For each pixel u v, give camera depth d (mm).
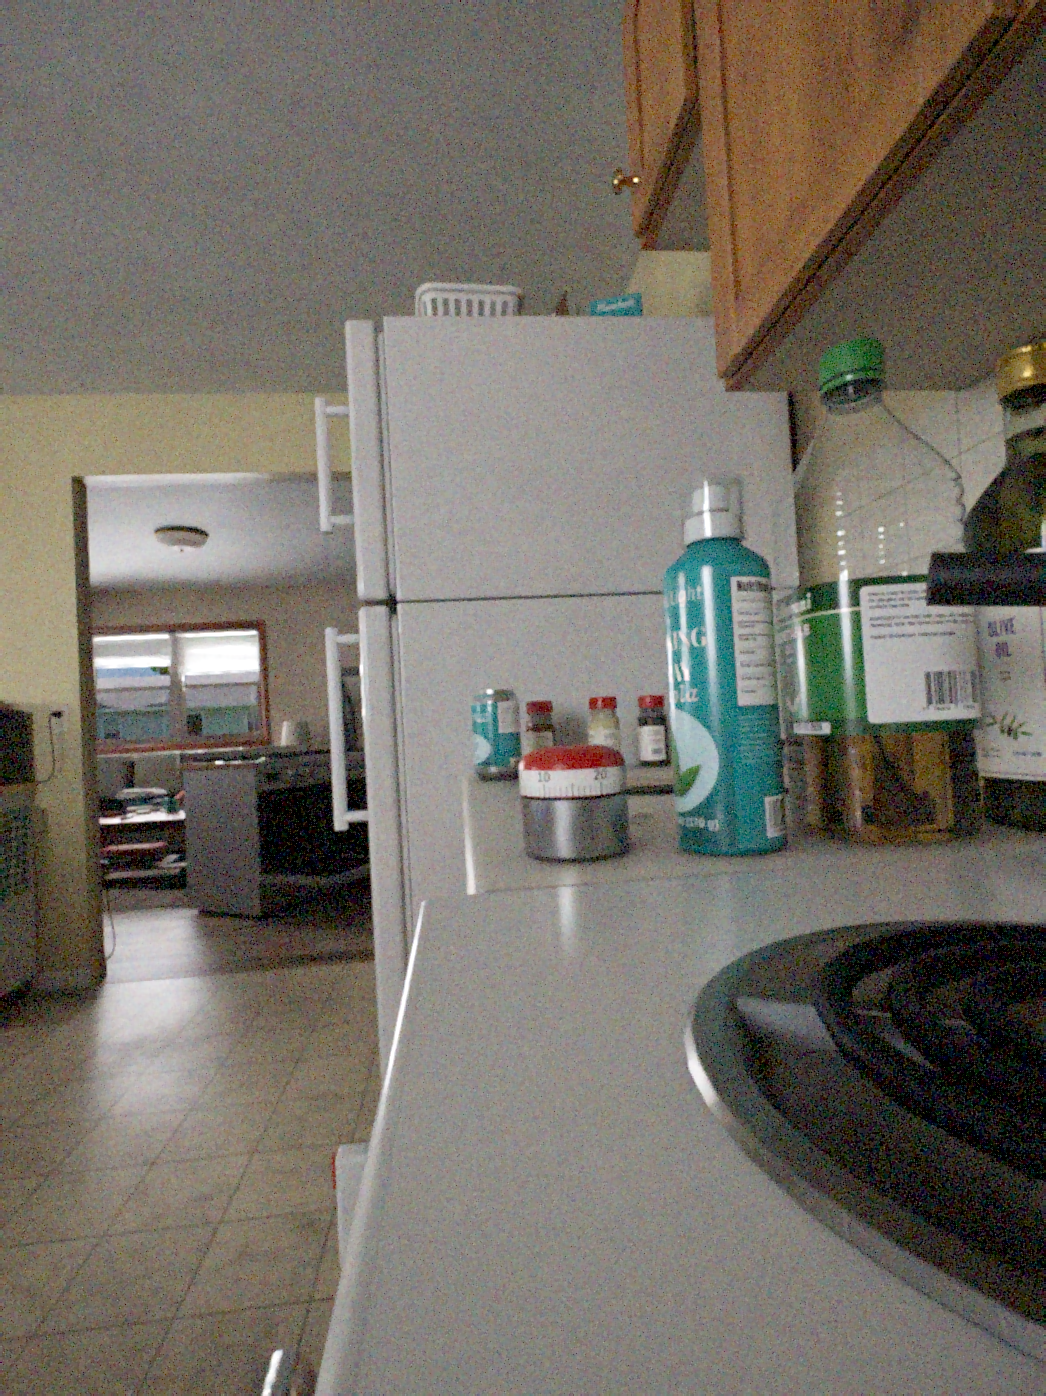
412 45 1464
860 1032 139
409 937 1133
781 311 663
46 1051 2239
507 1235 105
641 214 1050
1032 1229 140
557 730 1152
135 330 2427
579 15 1420
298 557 5689
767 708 370
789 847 383
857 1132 156
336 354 2650
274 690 6686
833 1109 162
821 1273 95
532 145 1735
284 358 2659
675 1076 148
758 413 1200
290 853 3989
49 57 1449
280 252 2072
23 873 2639
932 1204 136
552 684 1154
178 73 1498
